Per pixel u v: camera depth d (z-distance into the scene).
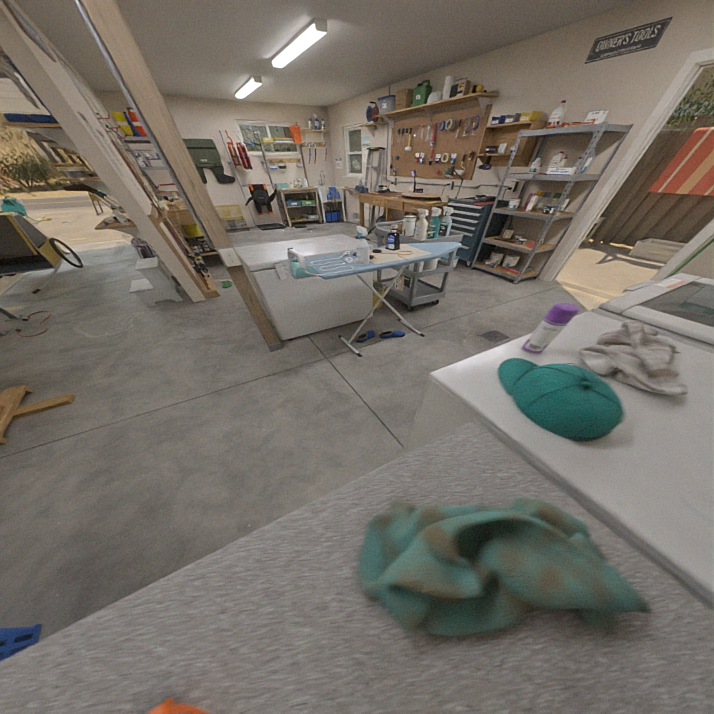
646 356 0.598
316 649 0.283
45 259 3.364
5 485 1.205
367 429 1.436
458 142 3.224
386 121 4.020
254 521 1.073
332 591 0.321
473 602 0.300
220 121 4.524
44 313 2.599
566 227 2.717
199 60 2.702
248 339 2.179
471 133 3.047
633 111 2.007
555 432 0.491
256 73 3.118
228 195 5.347
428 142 3.567
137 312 2.596
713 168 3.012
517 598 0.291
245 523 1.068
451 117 3.150
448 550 0.282
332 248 1.775
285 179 5.598
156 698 0.258
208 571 0.338
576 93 2.212
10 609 0.868
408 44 2.392
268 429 1.442
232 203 5.479
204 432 1.431
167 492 1.172
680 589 0.319
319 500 0.407
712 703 0.252
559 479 0.444
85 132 1.652
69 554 0.989
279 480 1.211
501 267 3.160
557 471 0.439
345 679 0.266
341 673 0.269
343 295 2.036
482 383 0.610
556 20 2.009
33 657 0.280
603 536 0.365
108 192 1.964
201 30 2.092
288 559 0.347
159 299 2.682
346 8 1.816
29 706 0.255
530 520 0.311
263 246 1.836
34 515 1.100
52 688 0.264
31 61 1.402
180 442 1.381
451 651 0.281
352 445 1.356
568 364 0.519
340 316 2.196
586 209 2.522
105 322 2.439
